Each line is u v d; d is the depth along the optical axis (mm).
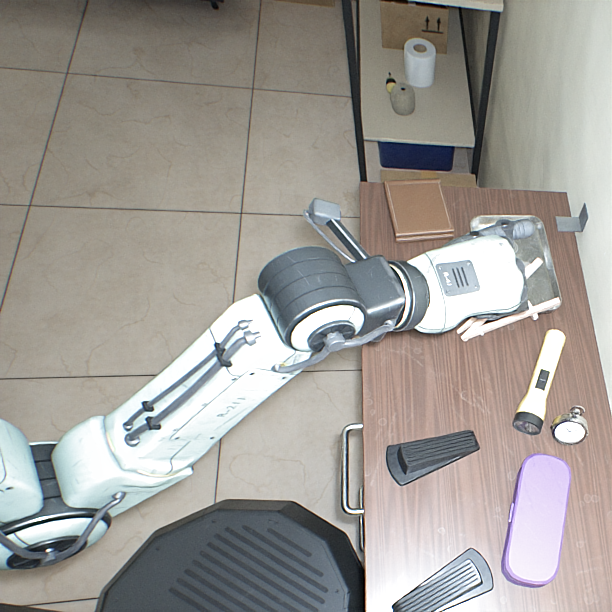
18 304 1619
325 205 522
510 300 571
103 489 500
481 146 1795
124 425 488
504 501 718
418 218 851
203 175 1926
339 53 2301
